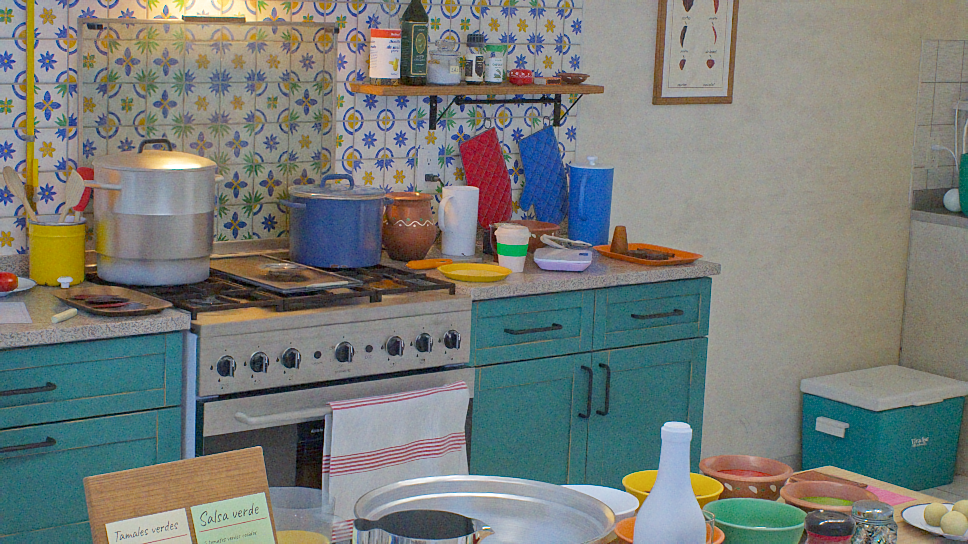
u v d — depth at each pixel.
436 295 4.486
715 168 5.847
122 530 2.051
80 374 3.866
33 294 4.135
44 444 3.788
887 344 6.551
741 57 5.843
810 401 6.172
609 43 5.474
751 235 6.005
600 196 5.191
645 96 5.602
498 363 4.616
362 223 4.574
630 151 5.598
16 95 4.302
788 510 2.544
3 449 3.731
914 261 6.517
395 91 4.815
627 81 5.545
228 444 4.039
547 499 2.402
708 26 5.703
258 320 4.060
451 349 4.427
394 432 4.240
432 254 4.959
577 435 4.811
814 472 2.919
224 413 4.018
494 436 4.635
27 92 4.275
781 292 6.143
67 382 3.850
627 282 4.798
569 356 4.748
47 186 4.389
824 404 6.125
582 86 5.231
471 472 4.597
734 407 6.084
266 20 4.702
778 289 6.131
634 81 5.563
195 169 4.208
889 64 6.315
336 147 4.902
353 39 4.882
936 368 6.476
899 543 2.602
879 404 5.958
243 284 4.379
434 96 5.079
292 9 4.747
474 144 5.097
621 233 5.063
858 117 6.254
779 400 6.223
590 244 4.993
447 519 1.922
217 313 4.123
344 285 4.304
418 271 4.674
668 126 5.685
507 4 5.197
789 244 6.131
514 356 4.627
